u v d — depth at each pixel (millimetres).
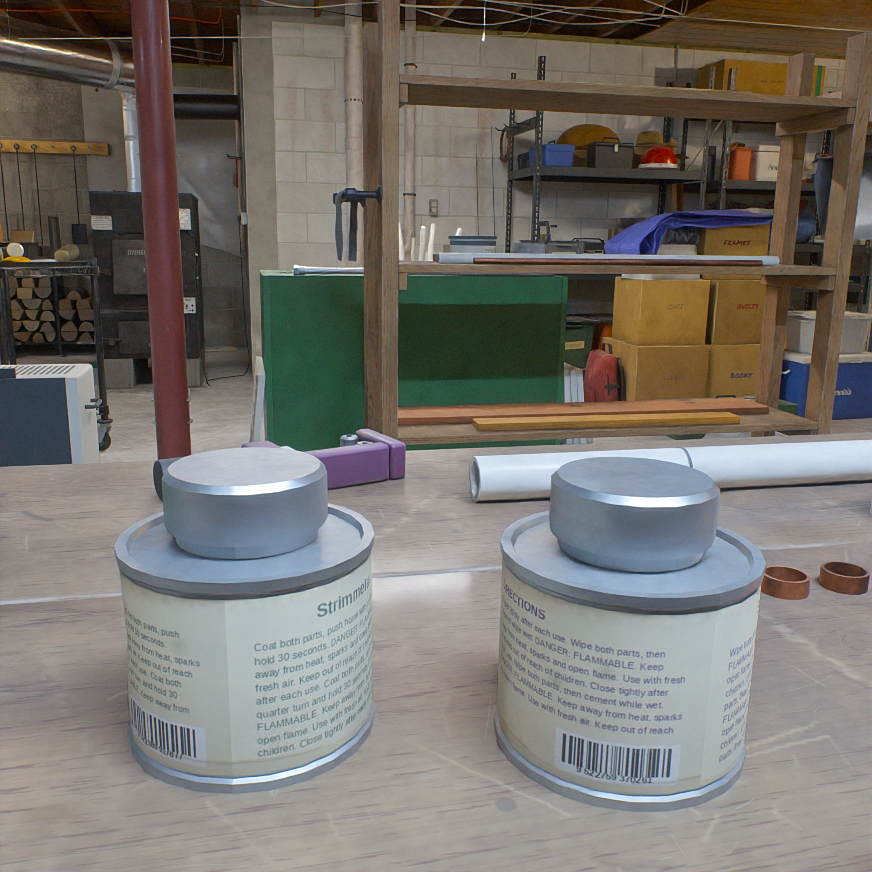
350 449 521
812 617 352
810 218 6461
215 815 227
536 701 239
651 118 6339
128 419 4761
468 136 6081
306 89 5782
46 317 7089
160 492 491
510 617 248
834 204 2166
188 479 238
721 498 514
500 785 241
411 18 5749
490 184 6191
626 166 5729
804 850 217
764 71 5960
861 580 375
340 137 5897
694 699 226
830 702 287
